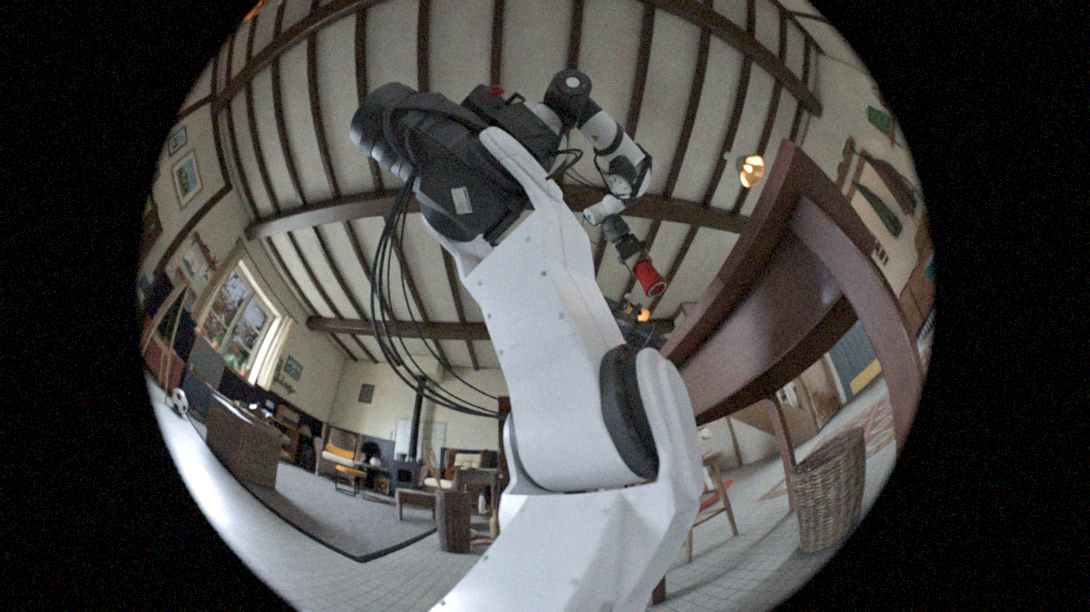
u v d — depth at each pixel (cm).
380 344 24.1
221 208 107.9
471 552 82.0
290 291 275.7
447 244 33.8
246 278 184.8
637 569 7.3
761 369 24.0
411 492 145.5
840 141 74.4
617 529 10.4
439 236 33.6
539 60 129.1
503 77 138.2
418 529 110.3
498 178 27.5
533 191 26.2
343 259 248.8
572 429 18.1
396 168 26.6
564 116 51.3
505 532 13.7
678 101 146.9
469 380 444.3
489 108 37.5
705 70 114.4
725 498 54.1
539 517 14.3
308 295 288.2
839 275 11.5
